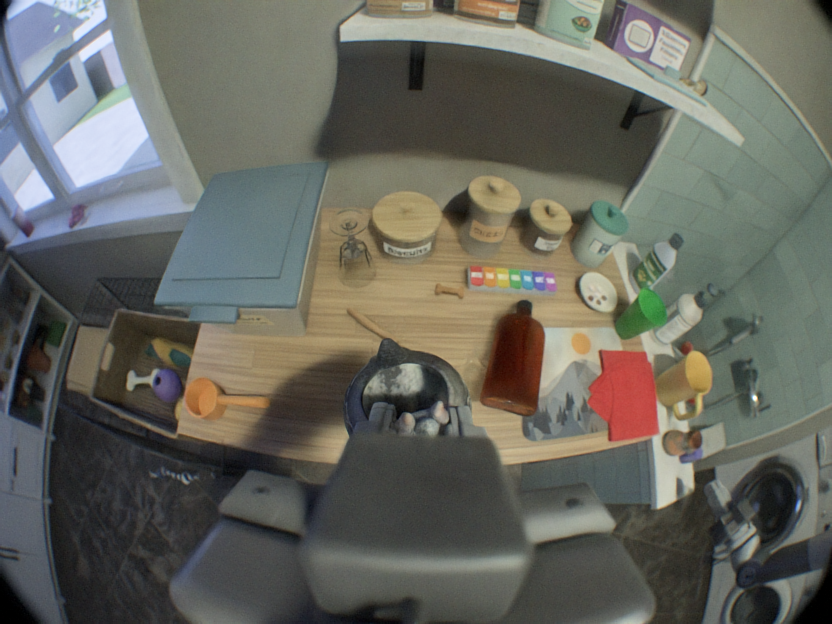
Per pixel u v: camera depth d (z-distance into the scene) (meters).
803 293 0.515
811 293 0.470
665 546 0.921
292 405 0.488
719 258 0.792
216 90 0.428
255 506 0.057
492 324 0.585
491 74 0.440
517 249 0.682
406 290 0.614
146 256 0.848
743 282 0.872
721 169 0.491
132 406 0.645
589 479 0.708
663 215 0.668
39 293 0.960
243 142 0.544
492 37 0.235
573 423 0.486
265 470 1.149
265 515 0.055
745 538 0.183
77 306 1.220
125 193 0.690
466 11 0.245
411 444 0.058
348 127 0.540
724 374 0.953
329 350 0.543
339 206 0.722
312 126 0.532
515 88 0.459
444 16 0.269
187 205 0.650
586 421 0.487
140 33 0.260
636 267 0.679
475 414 0.497
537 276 0.615
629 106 0.440
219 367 0.509
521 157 0.591
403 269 0.638
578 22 0.224
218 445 1.176
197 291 0.374
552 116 0.499
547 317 0.597
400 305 0.596
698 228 0.686
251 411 0.474
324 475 1.180
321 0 0.318
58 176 0.542
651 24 0.249
